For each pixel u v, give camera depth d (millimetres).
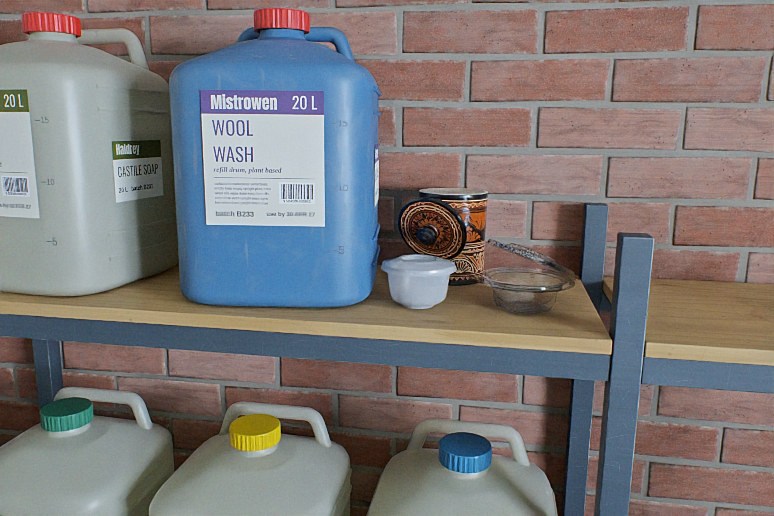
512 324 783
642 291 712
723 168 999
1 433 1342
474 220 958
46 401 1249
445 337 762
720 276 1031
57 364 1254
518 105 1037
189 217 813
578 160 1033
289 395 1206
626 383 735
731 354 709
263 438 944
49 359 1231
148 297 887
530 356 751
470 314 823
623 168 1023
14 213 852
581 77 1008
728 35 961
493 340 752
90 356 1263
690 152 1006
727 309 860
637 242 703
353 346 788
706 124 990
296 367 1191
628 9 978
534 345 745
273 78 769
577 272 1068
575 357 742
